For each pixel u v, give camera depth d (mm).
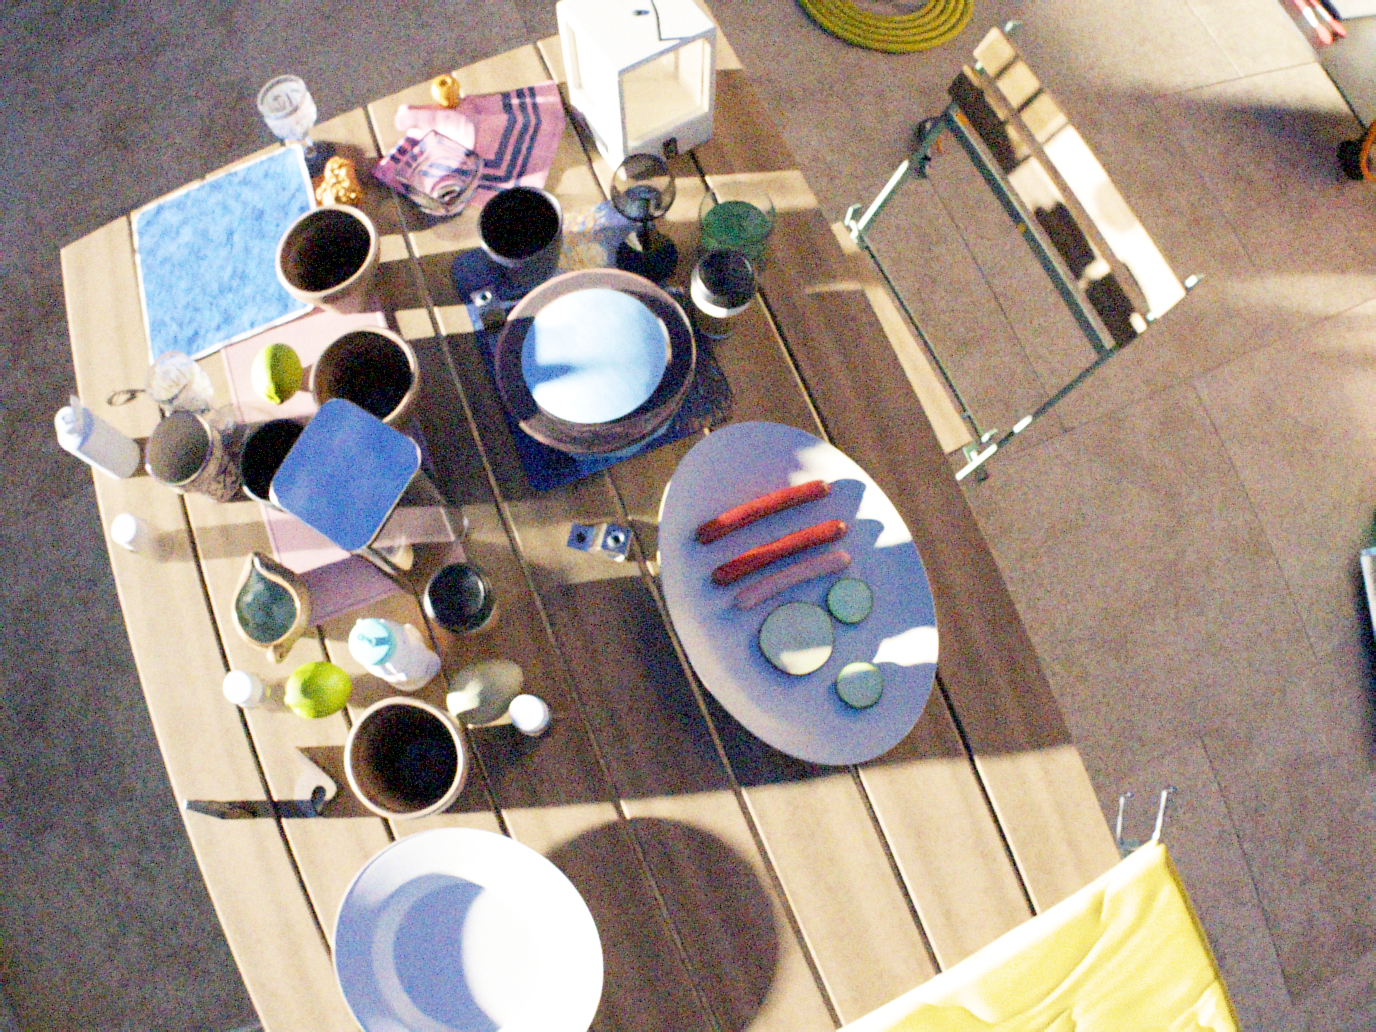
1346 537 1871
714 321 1092
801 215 1191
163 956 1641
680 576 1067
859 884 1009
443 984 970
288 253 1080
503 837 992
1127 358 1955
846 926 998
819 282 1170
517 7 2149
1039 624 1823
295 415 1122
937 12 2143
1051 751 1043
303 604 1035
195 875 1684
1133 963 967
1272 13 2221
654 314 1068
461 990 969
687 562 1075
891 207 2026
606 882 1007
